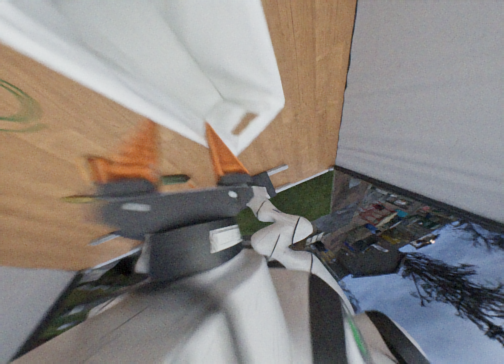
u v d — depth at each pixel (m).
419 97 0.406
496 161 0.361
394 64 0.406
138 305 0.060
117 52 0.141
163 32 0.154
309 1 0.359
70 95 0.327
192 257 0.065
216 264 0.067
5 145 0.345
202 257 0.066
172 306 0.053
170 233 0.069
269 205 0.595
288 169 0.787
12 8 0.057
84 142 0.394
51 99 0.321
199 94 0.224
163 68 0.175
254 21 0.112
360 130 0.622
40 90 0.307
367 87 0.498
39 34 0.065
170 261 0.063
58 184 0.442
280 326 0.063
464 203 0.468
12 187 0.407
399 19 0.351
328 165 0.899
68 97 0.328
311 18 0.382
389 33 0.378
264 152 0.644
